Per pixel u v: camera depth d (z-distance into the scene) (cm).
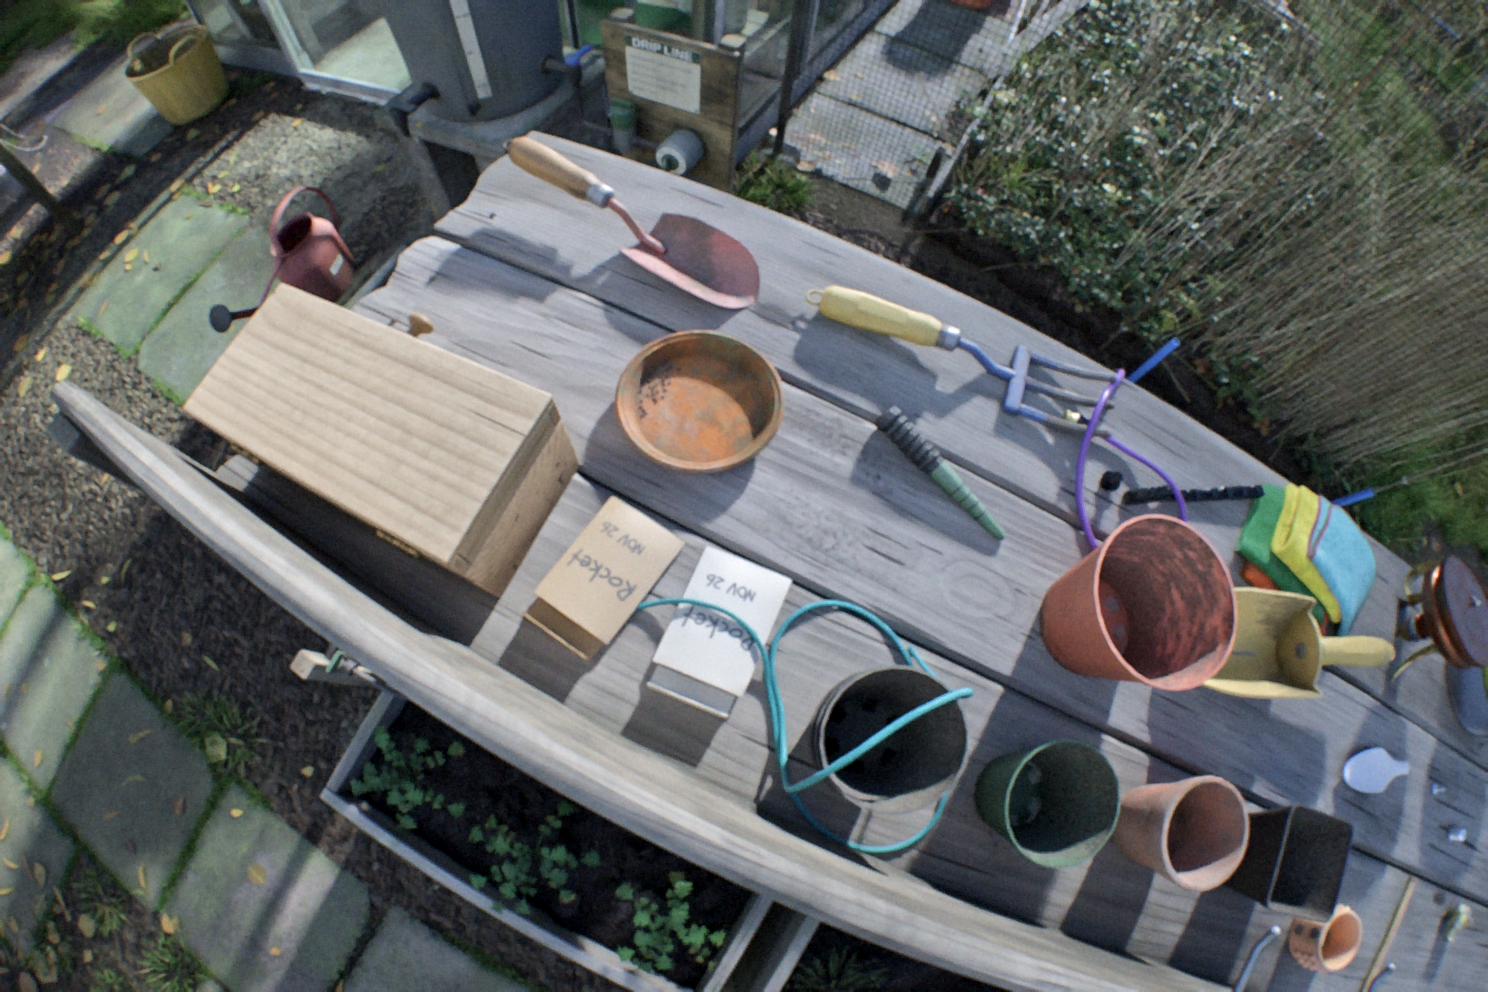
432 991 97.7
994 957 22.5
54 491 128.7
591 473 51.2
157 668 115.6
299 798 109.3
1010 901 40.1
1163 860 34.4
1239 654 47.7
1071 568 47.2
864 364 55.7
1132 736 45.0
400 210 165.3
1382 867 39.9
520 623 46.3
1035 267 158.7
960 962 22.4
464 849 90.3
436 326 55.3
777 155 174.2
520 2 95.7
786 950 83.7
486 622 46.2
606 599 45.8
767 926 99.4
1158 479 53.4
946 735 36.3
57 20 239.5
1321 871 35.2
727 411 52.9
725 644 45.1
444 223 60.1
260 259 157.8
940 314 58.4
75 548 123.9
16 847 94.5
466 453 38.2
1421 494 142.5
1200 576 41.1
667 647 45.1
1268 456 143.6
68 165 178.7
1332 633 48.6
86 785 103.5
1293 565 47.7
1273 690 42.0
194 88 172.2
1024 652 47.2
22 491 127.6
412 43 98.0
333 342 40.7
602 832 93.1
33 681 110.3
